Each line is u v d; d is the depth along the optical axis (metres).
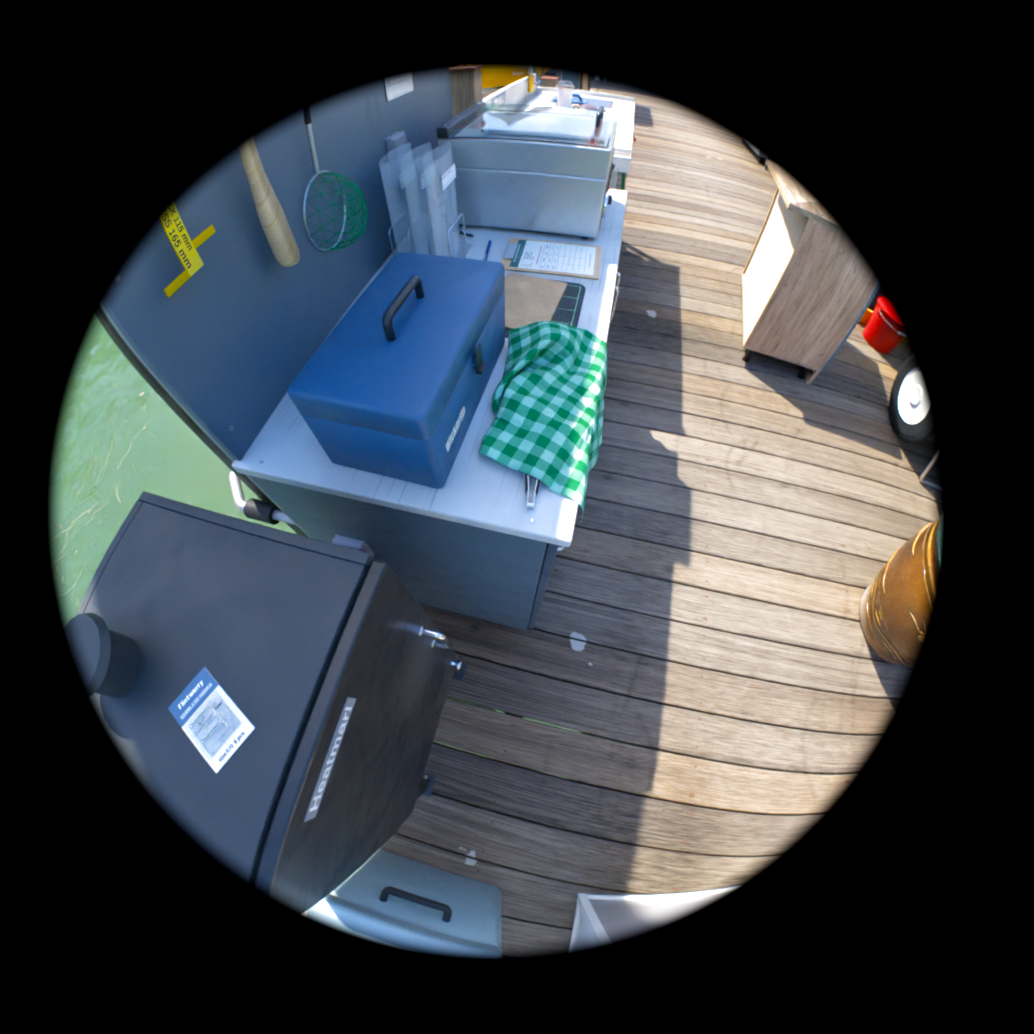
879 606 1.165
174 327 0.477
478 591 0.997
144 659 0.351
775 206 1.779
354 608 0.381
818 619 1.327
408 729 0.641
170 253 0.430
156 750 0.308
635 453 1.705
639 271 2.409
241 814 0.287
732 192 3.182
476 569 0.844
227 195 0.481
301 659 0.353
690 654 1.295
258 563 0.401
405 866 0.967
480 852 1.038
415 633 0.566
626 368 1.962
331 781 0.366
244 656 0.354
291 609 0.376
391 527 0.752
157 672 0.345
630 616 1.366
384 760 0.536
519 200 0.940
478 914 0.786
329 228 0.730
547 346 0.704
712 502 1.577
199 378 0.542
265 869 0.269
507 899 0.971
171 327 0.473
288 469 0.655
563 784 1.123
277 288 0.647
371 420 0.507
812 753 1.111
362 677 0.400
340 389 0.505
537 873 1.006
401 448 0.546
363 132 0.719
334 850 0.400
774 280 1.653
